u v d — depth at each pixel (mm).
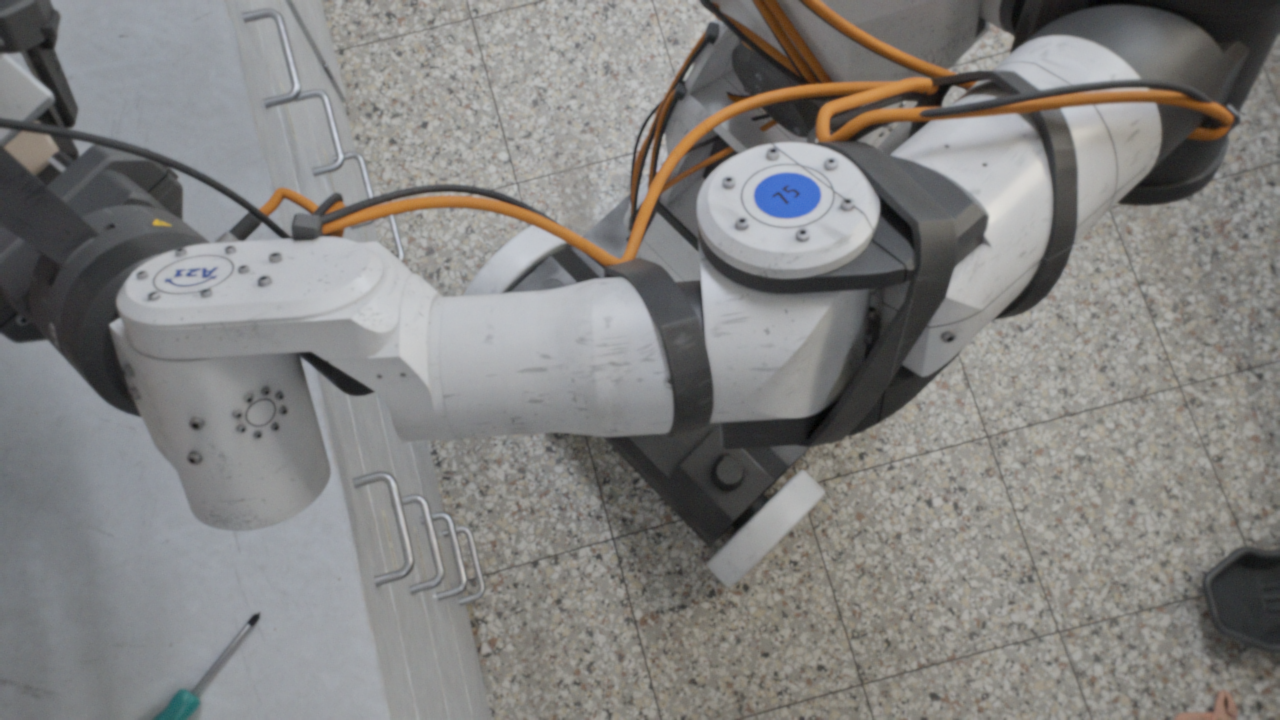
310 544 1062
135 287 550
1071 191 588
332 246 568
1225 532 1953
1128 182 624
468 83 2129
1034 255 585
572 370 546
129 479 1075
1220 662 1910
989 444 1984
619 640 1919
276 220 1127
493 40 2146
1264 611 1904
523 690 1904
